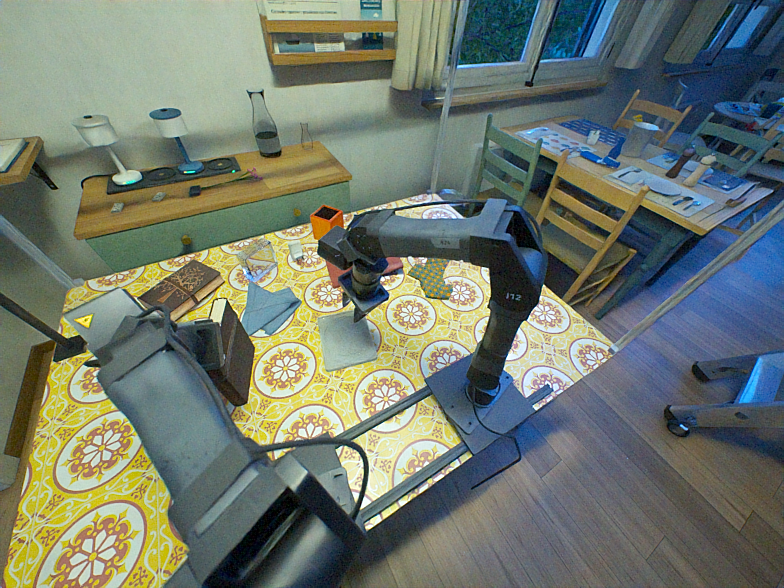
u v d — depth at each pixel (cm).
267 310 81.1
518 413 65.4
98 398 65.1
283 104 127.2
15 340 133.0
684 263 220.6
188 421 22.7
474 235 35.8
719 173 154.0
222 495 18.7
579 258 147.3
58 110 95.8
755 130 212.2
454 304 89.5
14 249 113.3
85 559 47.8
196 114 114.4
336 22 110.7
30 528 50.0
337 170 122.9
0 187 100.5
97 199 99.6
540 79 190.0
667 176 149.7
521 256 35.6
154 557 48.5
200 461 20.6
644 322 72.1
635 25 193.4
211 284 86.0
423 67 131.3
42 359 141.7
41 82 90.3
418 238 42.5
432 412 67.1
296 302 85.8
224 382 56.9
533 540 106.2
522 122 209.4
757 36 298.3
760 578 102.4
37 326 64.6
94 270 132.5
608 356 79.9
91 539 49.5
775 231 258.7
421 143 177.3
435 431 64.4
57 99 94.1
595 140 172.2
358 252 51.8
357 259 53.9
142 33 94.1
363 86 138.9
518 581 98.7
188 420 22.8
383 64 137.0
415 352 77.5
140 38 94.6
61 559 47.7
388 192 189.5
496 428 63.0
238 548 20.2
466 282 96.2
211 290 86.6
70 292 84.5
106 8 87.4
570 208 131.4
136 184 105.2
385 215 47.7
